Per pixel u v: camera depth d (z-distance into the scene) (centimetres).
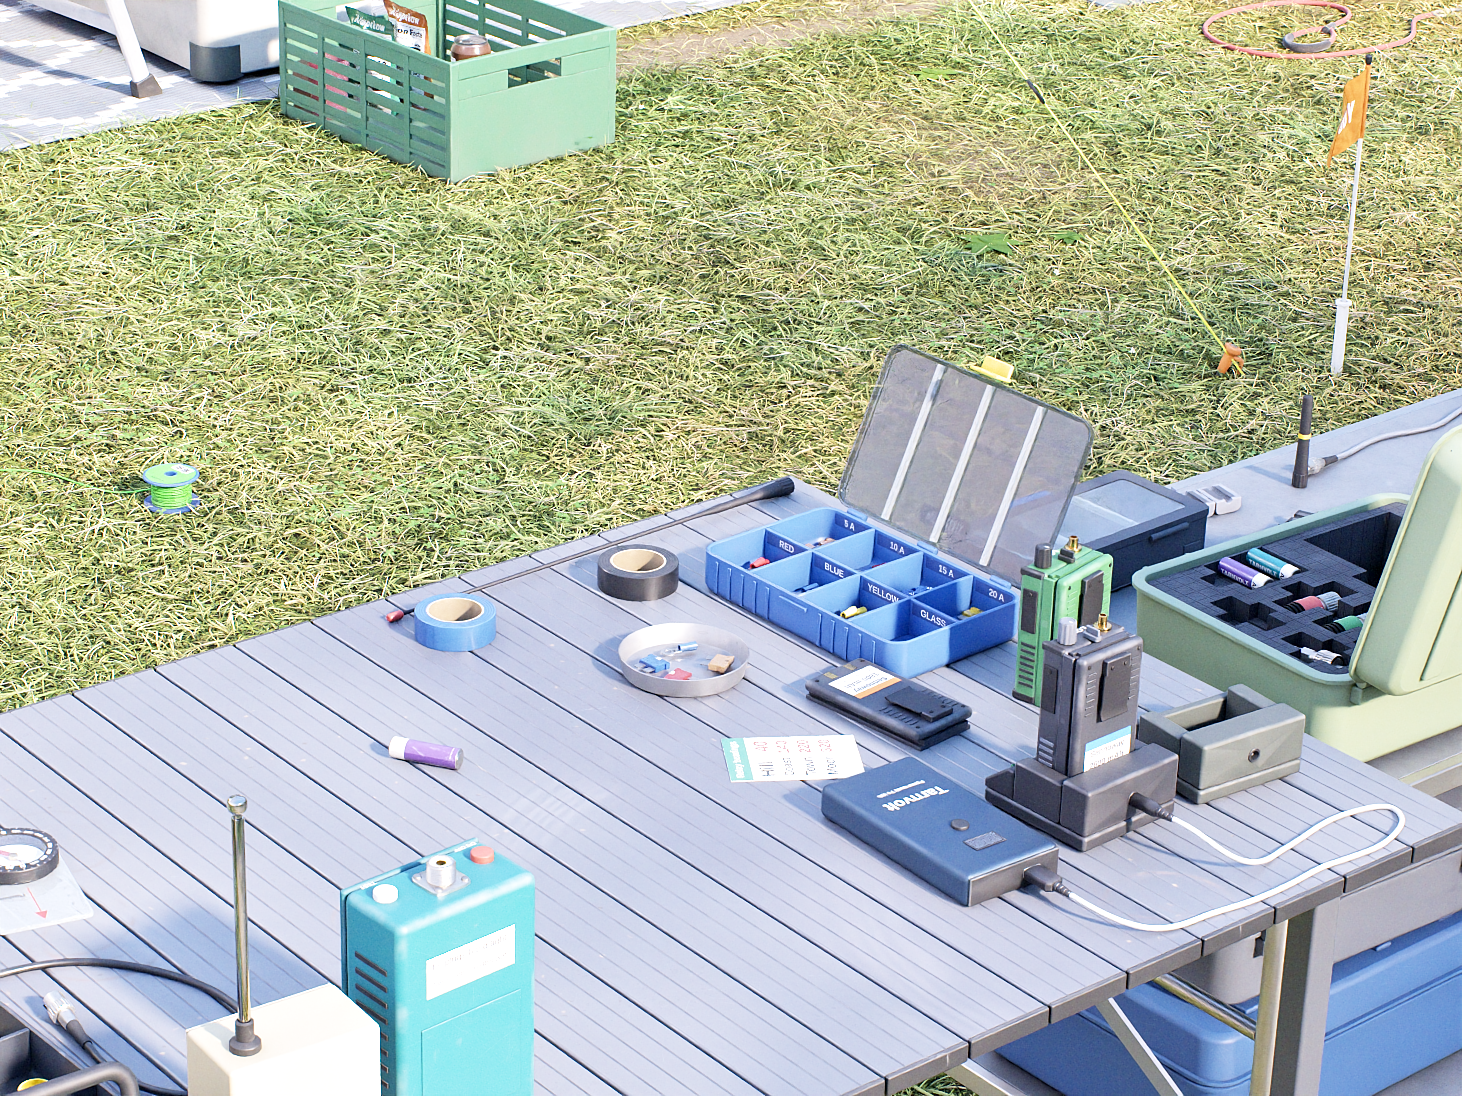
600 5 660.7
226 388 486.7
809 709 245.7
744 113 601.3
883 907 221.4
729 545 263.5
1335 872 227.3
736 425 479.6
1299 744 237.5
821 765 238.0
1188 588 273.7
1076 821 227.5
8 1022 202.2
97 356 491.8
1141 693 249.3
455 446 463.7
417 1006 190.6
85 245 537.1
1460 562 249.6
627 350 500.8
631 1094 201.7
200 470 461.1
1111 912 221.6
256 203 556.5
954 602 258.3
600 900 221.3
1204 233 553.0
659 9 659.6
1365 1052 293.5
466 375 493.4
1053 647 227.1
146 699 244.4
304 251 535.1
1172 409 488.9
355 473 461.5
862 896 222.6
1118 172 581.6
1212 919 221.1
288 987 211.1
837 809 229.8
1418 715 266.8
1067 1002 212.2
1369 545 288.1
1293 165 587.4
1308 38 654.8
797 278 530.0
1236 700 240.6
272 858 225.0
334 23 578.5
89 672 407.7
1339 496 311.9
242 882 179.0
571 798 233.2
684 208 559.7
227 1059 182.3
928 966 215.2
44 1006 207.3
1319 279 537.3
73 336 500.7
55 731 239.8
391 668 249.7
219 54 607.1
